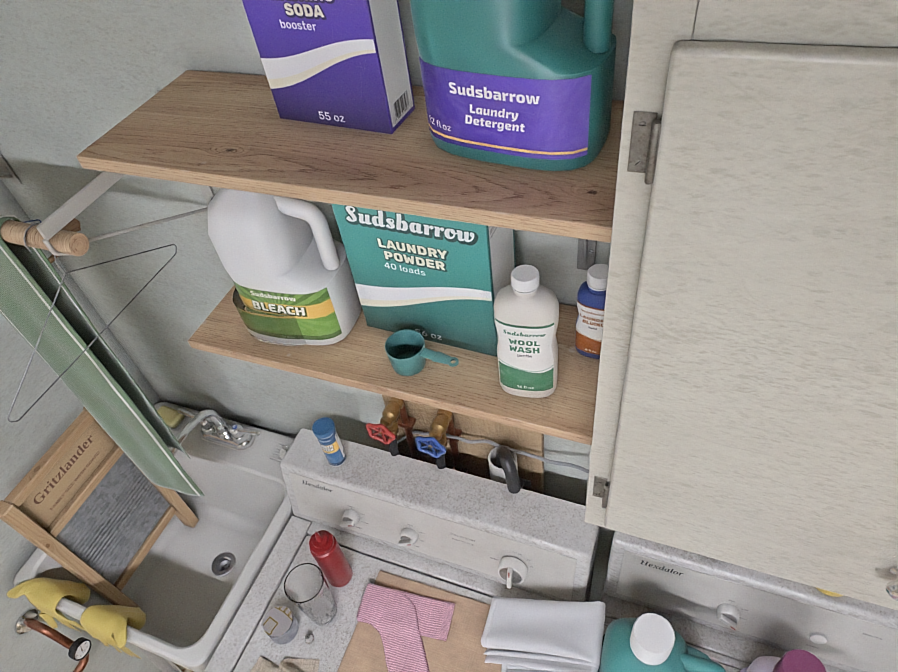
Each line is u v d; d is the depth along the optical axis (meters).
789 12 0.370
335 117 0.782
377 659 1.279
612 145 0.694
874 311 0.473
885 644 1.100
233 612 1.446
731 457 0.654
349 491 1.374
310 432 1.467
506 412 0.903
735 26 0.385
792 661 0.951
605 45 0.601
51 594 1.512
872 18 0.358
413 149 0.736
